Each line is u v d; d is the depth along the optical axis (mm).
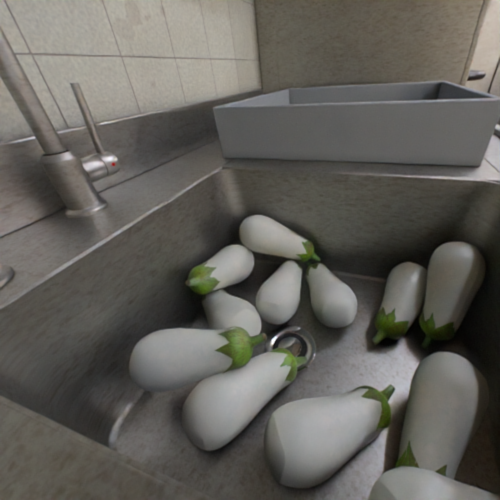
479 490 214
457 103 388
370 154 468
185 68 605
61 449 130
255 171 495
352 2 763
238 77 830
